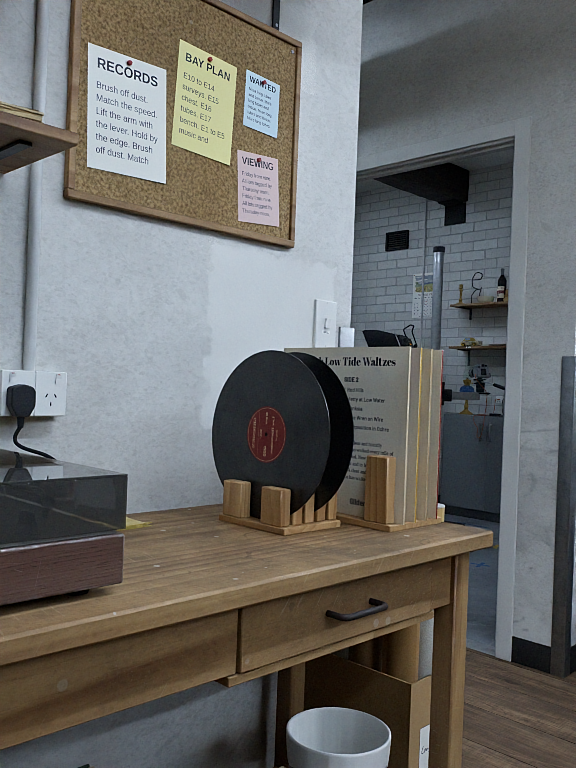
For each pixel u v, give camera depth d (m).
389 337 6.634
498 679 2.748
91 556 0.839
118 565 0.864
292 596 1.043
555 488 2.835
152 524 1.297
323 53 1.783
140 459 1.446
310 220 1.766
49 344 1.306
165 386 1.483
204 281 1.546
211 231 1.555
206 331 1.553
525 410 2.930
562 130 2.856
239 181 1.591
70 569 0.821
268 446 1.316
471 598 3.814
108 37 1.361
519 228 2.955
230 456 1.385
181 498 1.518
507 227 6.467
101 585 0.849
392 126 3.432
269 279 1.676
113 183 1.376
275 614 1.020
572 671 2.843
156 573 0.968
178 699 1.526
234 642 0.974
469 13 3.161
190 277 1.520
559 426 2.823
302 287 1.752
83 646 0.776
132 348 1.427
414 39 3.358
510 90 3.016
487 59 3.094
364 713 1.447
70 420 1.338
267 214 1.650
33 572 0.790
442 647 1.345
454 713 1.337
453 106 3.203
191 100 1.496
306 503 1.291
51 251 1.304
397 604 1.218
